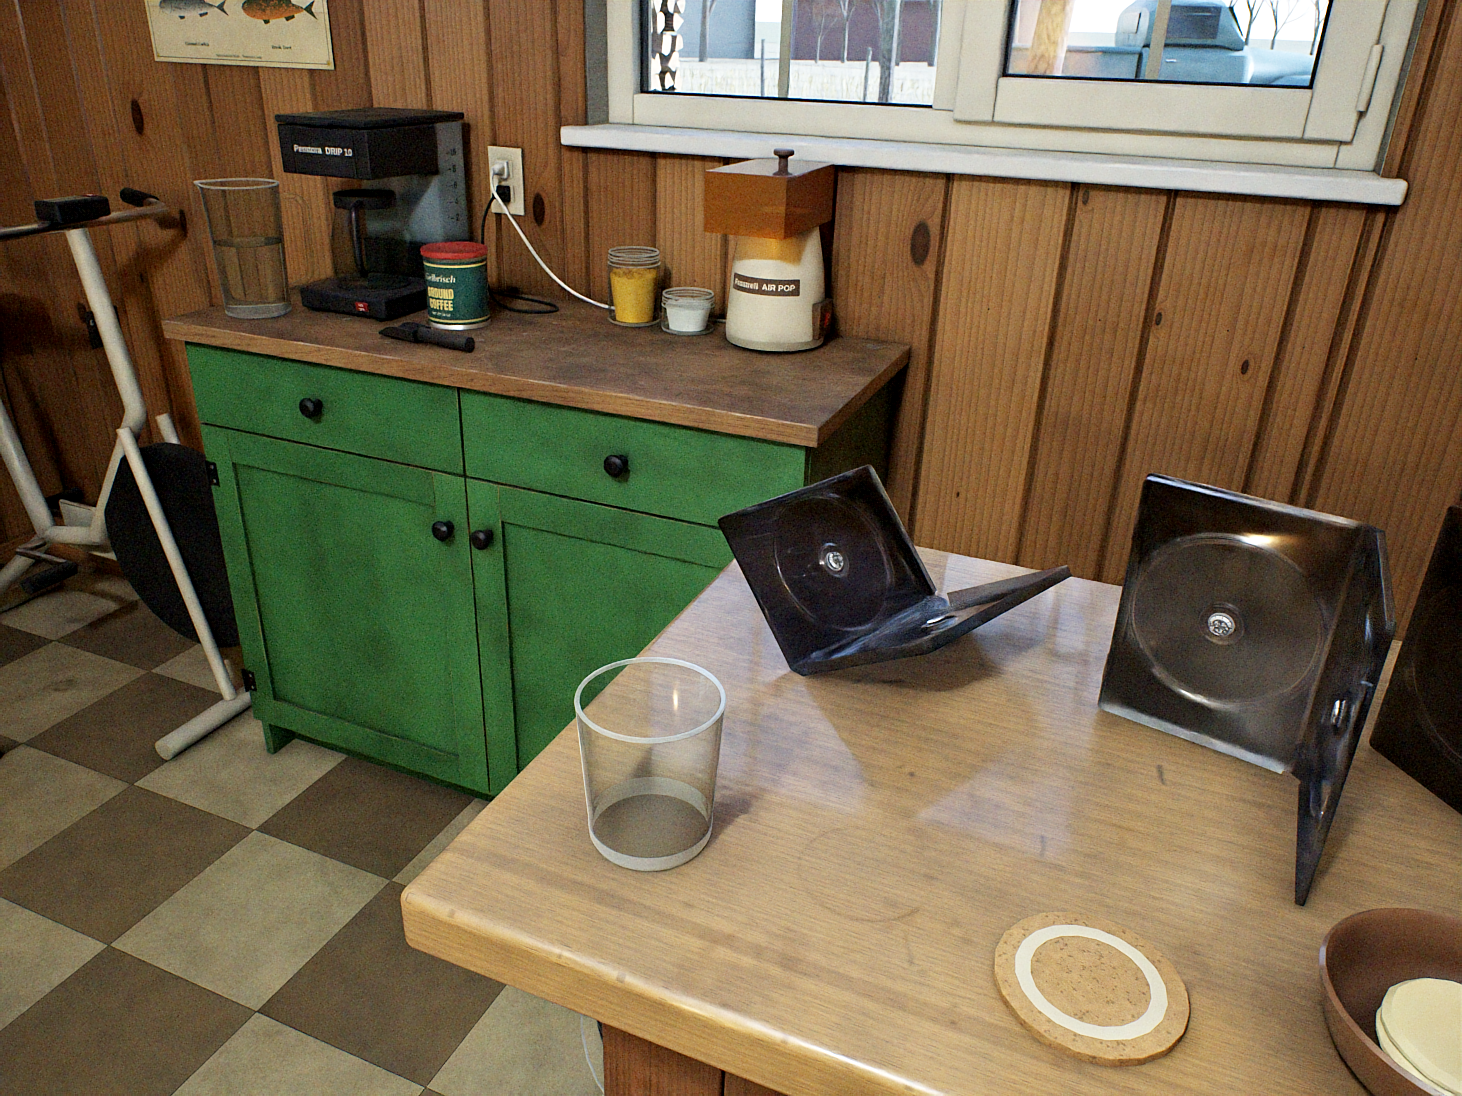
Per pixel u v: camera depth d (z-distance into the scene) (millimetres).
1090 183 1574
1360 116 1482
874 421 1728
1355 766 690
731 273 1849
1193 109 1539
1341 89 1462
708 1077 789
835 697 746
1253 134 1522
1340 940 499
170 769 2127
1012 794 655
